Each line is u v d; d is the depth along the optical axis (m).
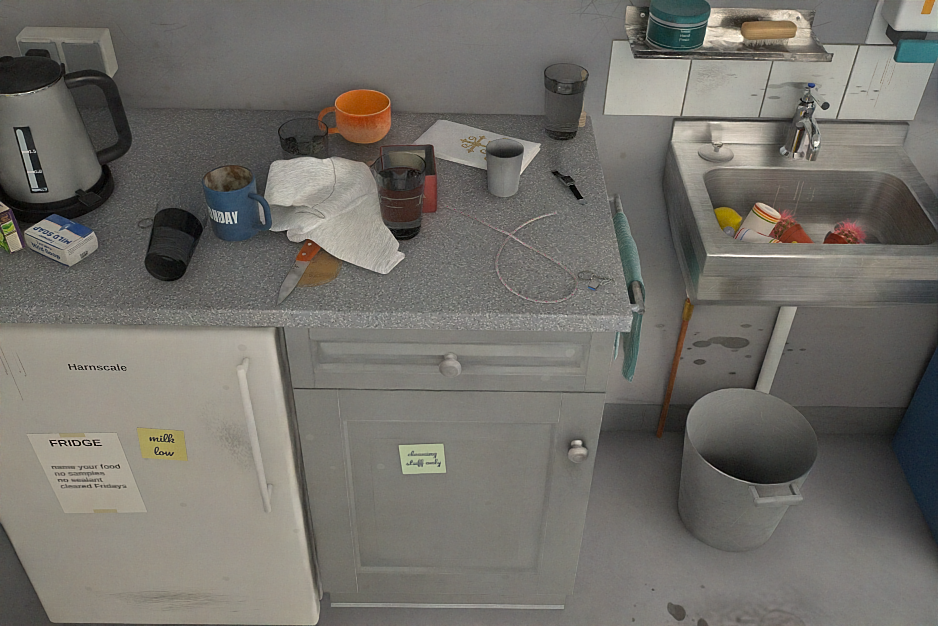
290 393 1.547
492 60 1.721
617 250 1.460
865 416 2.349
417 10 1.658
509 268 1.419
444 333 1.385
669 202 1.827
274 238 1.465
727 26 1.673
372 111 1.728
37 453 1.545
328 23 1.674
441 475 1.602
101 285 1.366
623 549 2.108
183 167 1.618
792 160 1.775
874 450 2.351
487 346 1.413
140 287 1.365
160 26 1.677
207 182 1.431
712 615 1.985
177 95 1.766
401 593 1.953
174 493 1.615
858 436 2.387
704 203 1.656
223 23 1.673
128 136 1.519
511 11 1.660
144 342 1.382
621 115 1.796
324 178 1.483
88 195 1.472
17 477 1.586
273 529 1.683
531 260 1.435
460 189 1.583
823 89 1.753
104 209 1.515
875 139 1.813
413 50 1.708
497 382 1.453
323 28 1.680
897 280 1.579
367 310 1.336
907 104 1.773
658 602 2.006
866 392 2.296
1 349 1.391
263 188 1.573
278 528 1.682
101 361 1.408
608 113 1.785
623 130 1.817
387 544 1.733
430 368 1.439
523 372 1.441
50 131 1.416
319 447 1.552
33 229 1.412
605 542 2.121
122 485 1.600
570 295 1.366
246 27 1.678
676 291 2.084
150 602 1.839
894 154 1.801
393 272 1.405
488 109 1.787
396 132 1.726
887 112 1.784
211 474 1.582
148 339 1.379
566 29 1.682
